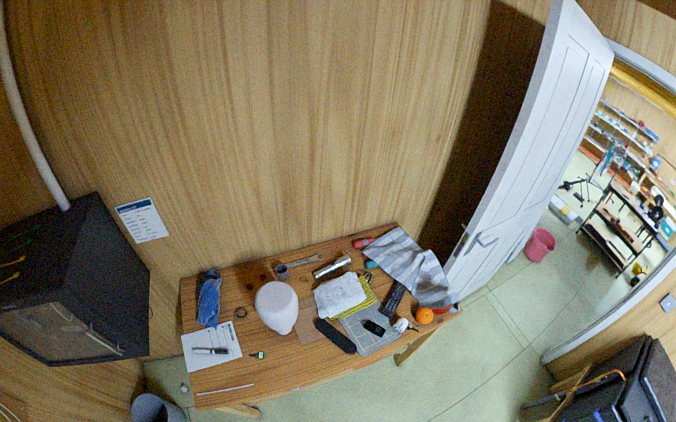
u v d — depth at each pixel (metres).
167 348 1.334
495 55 0.807
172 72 0.500
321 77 0.673
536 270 2.123
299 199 0.957
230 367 0.745
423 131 0.960
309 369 0.768
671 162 2.522
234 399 0.666
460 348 1.608
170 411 0.998
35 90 0.312
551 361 1.361
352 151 0.900
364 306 0.923
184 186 0.728
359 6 0.555
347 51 0.642
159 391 1.235
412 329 0.886
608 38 0.607
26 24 0.186
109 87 0.439
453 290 0.846
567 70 0.551
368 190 1.069
